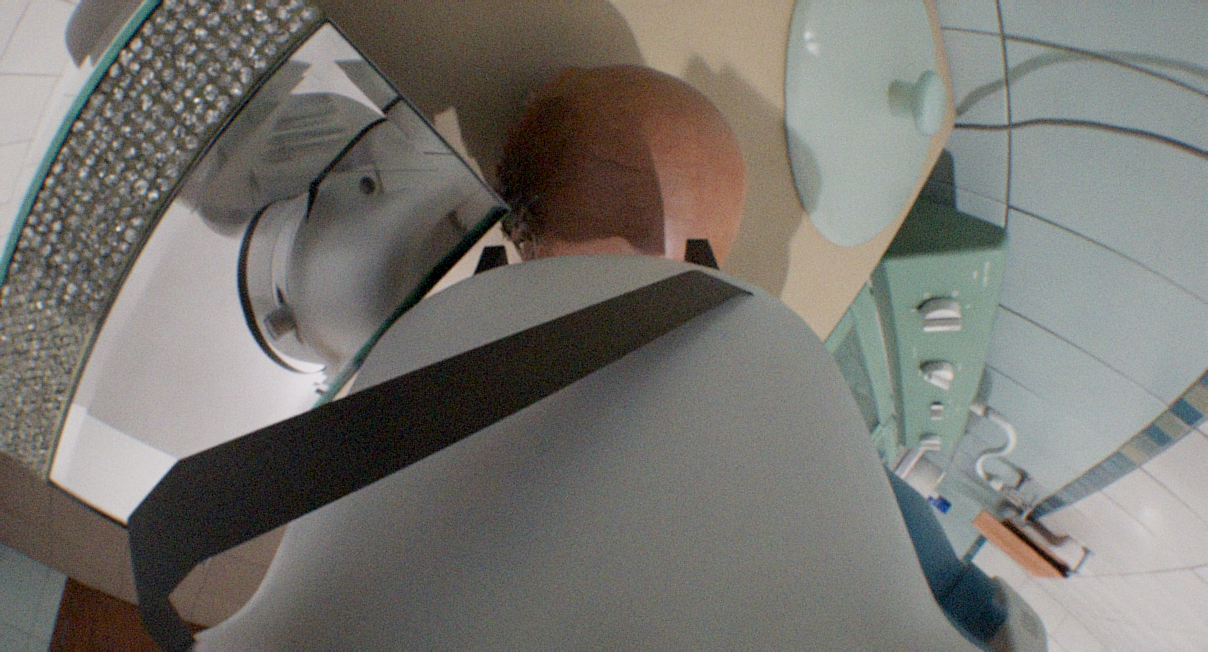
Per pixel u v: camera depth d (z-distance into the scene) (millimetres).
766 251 225
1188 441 157
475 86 128
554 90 102
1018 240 316
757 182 199
